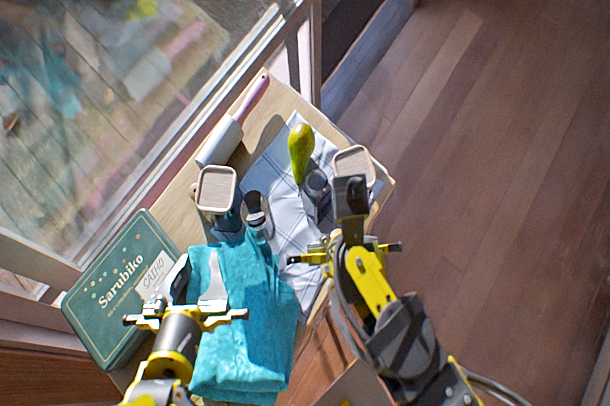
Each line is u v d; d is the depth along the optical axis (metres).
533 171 1.503
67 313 0.619
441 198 1.478
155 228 0.662
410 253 1.412
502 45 1.705
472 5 1.784
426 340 0.370
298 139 0.709
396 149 1.552
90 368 0.888
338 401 0.826
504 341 1.303
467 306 1.344
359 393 0.830
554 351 1.288
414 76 1.664
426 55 1.698
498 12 1.766
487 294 1.355
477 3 1.787
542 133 1.556
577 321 1.317
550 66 1.660
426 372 0.363
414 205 1.472
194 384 0.568
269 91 0.815
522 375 1.267
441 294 1.360
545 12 1.757
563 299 1.342
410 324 0.375
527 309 1.334
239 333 0.624
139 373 0.424
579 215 1.439
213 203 0.633
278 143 0.773
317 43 1.131
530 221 1.437
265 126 0.787
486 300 1.350
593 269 1.372
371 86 1.654
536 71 1.654
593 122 1.565
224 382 0.578
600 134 1.546
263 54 0.914
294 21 0.961
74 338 0.857
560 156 1.520
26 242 0.608
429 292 1.364
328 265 0.411
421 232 1.437
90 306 0.622
